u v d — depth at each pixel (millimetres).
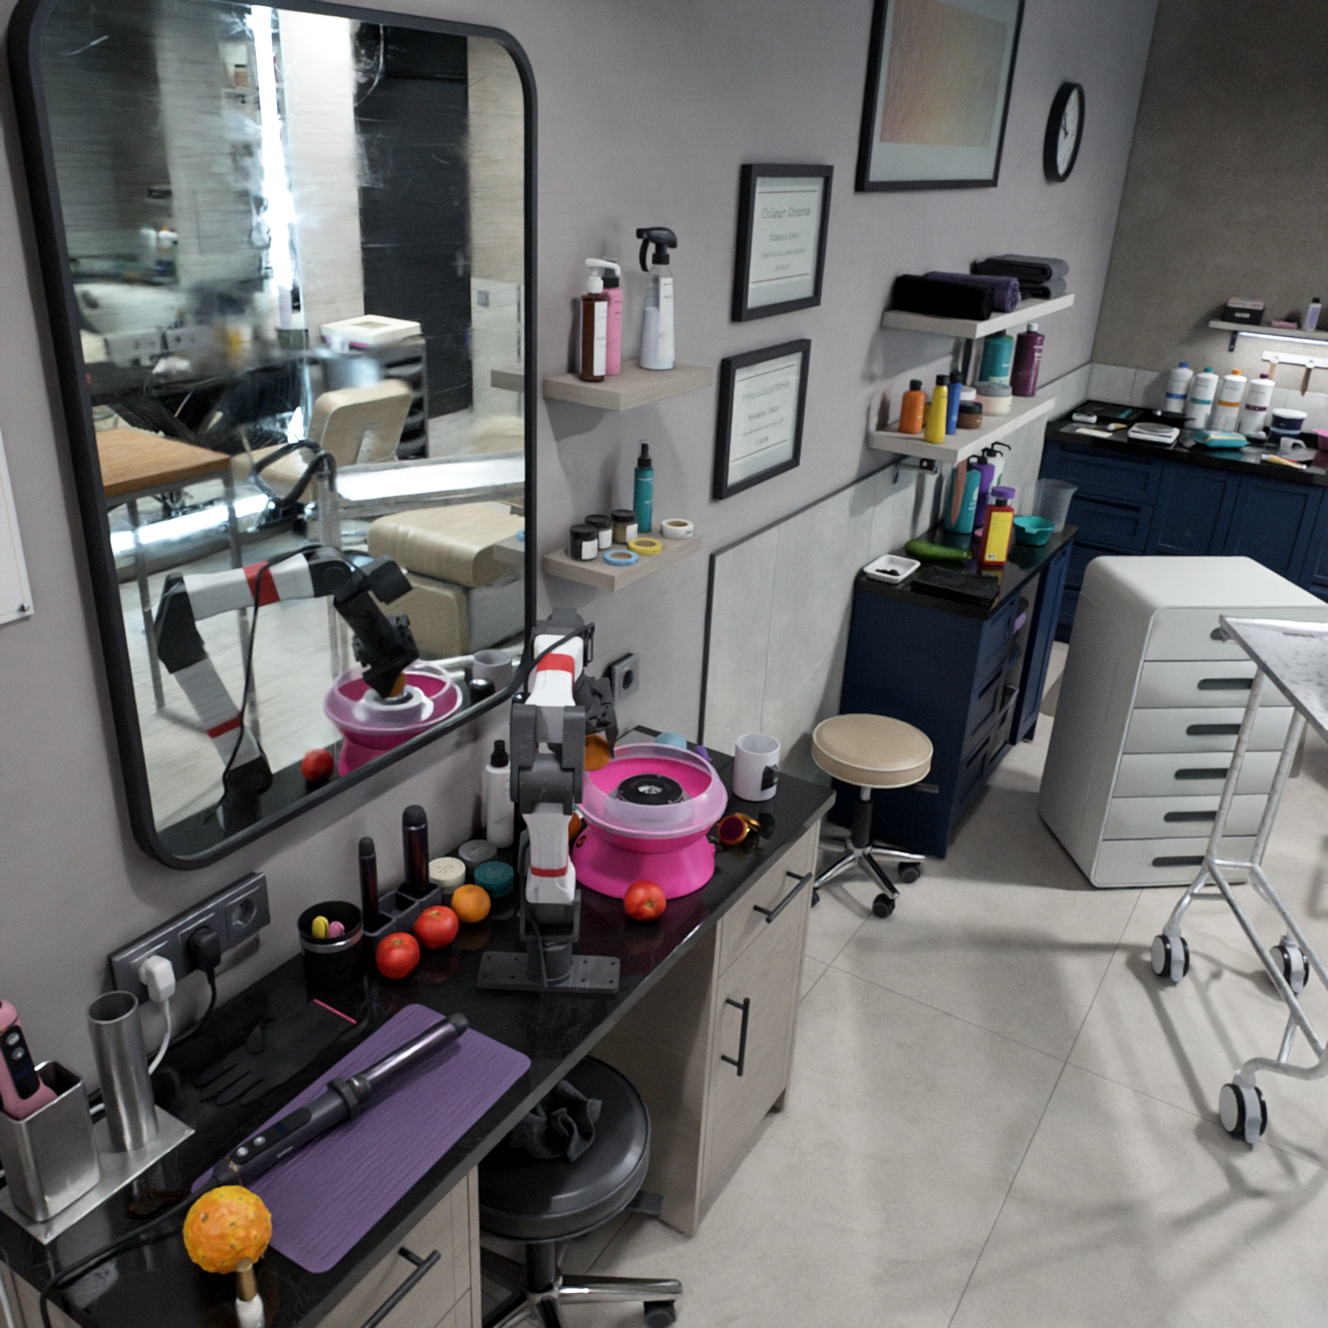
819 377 2793
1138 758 3197
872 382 3082
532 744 1458
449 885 1859
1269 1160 2495
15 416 1180
